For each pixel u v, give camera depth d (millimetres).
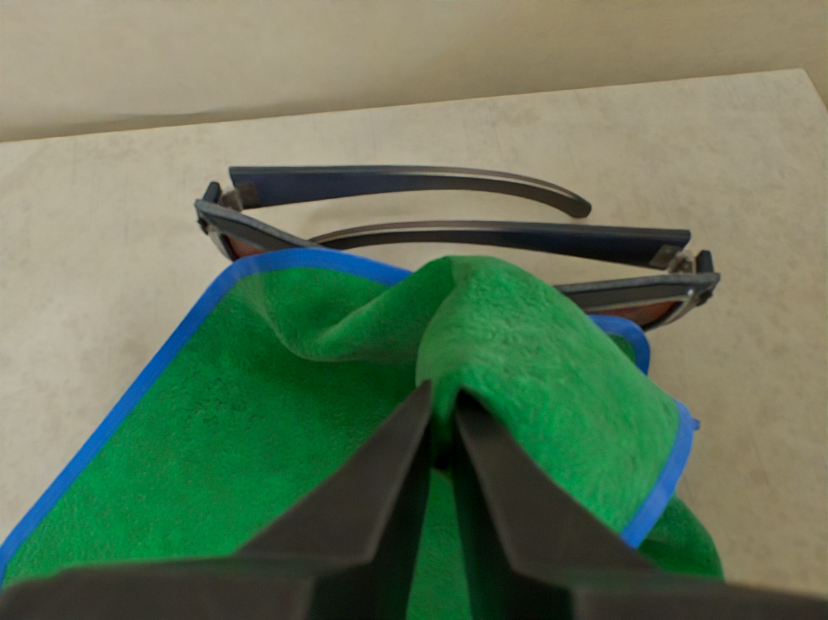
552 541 74
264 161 231
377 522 78
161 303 205
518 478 87
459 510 109
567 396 115
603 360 131
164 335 200
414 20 229
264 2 214
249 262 167
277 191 182
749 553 174
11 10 205
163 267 211
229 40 226
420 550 164
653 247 170
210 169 229
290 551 72
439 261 150
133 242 215
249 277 169
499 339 124
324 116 240
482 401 107
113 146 233
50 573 167
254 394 190
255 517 174
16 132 252
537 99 245
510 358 117
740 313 206
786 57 271
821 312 206
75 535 172
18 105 240
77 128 255
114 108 248
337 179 181
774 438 188
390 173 182
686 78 275
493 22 234
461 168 188
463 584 161
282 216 220
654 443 128
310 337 161
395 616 91
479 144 235
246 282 173
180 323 188
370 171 180
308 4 217
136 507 175
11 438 185
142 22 215
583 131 238
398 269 155
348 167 180
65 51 221
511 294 135
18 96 236
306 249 159
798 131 240
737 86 249
